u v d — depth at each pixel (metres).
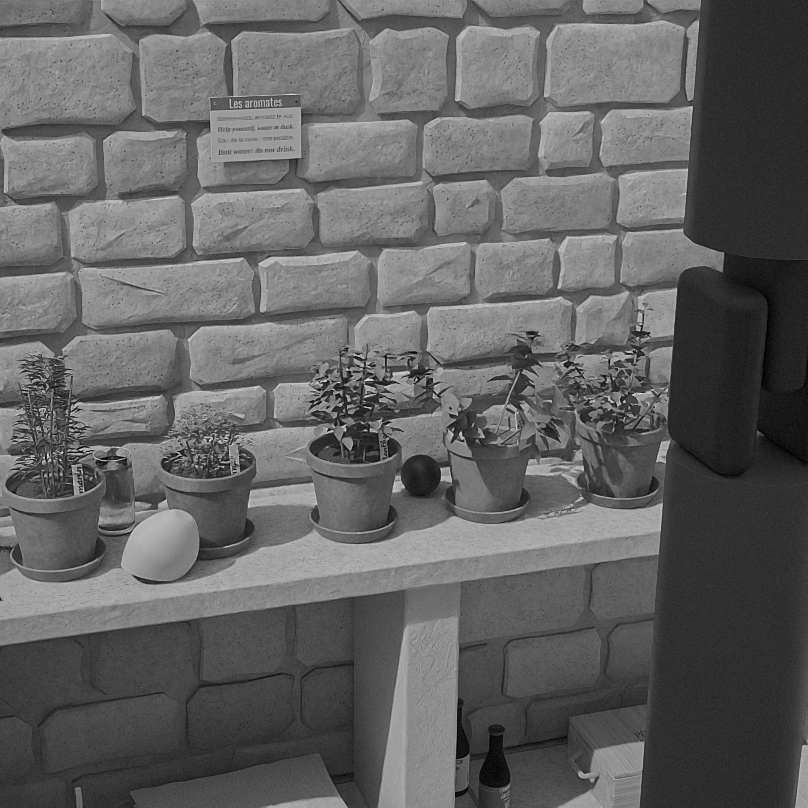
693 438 0.344
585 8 2.639
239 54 2.474
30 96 2.392
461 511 2.640
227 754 2.917
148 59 2.434
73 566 2.424
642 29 2.677
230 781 2.816
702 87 0.320
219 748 2.907
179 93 2.463
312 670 2.911
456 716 2.657
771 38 0.304
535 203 2.724
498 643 3.027
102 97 2.430
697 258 2.860
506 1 2.580
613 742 2.956
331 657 2.903
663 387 2.950
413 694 2.612
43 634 2.335
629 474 2.682
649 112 2.735
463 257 2.717
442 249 2.702
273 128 2.524
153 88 2.453
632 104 2.734
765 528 0.338
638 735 2.981
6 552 2.513
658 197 2.794
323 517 2.578
